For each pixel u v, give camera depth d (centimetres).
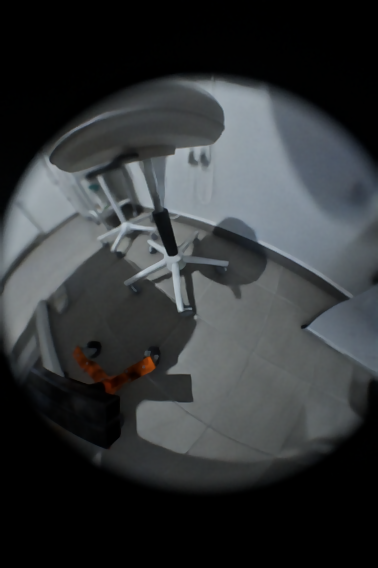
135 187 73.6
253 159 27.9
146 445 16.5
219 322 39.8
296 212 33.5
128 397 24.8
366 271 25.4
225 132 23.9
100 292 45.7
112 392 20.1
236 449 16.7
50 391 7.7
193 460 14.7
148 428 19.9
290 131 14.9
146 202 82.7
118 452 13.0
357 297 19.0
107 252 62.0
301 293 46.1
